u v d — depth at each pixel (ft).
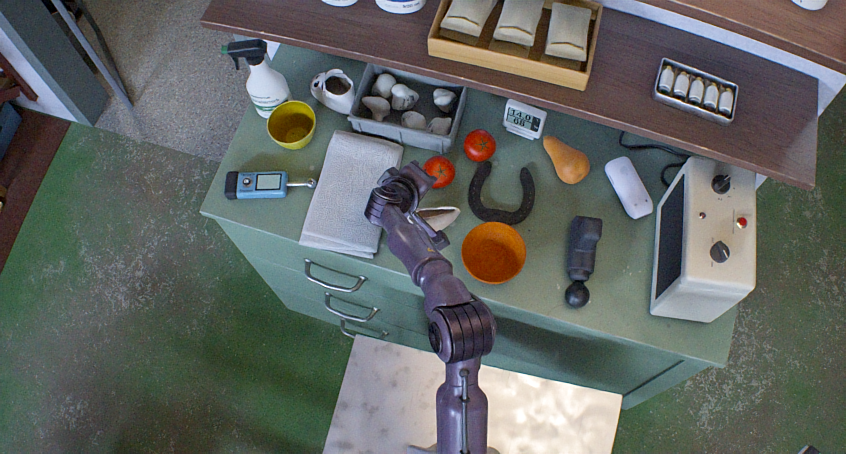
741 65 3.560
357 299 5.680
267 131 4.832
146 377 7.098
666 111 3.454
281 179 4.603
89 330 7.287
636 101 3.476
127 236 7.685
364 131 4.721
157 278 7.498
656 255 4.326
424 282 3.039
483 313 2.841
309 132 4.787
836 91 3.570
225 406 6.990
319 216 4.516
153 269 7.536
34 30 6.483
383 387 4.527
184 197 7.842
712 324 4.284
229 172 4.623
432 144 4.650
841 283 7.311
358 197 4.560
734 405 6.875
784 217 7.620
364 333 6.990
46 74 7.037
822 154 7.912
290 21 3.695
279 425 6.920
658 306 4.092
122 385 7.064
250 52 4.177
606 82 3.517
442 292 2.910
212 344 7.228
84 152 8.104
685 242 3.676
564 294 4.381
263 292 7.426
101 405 6.981
